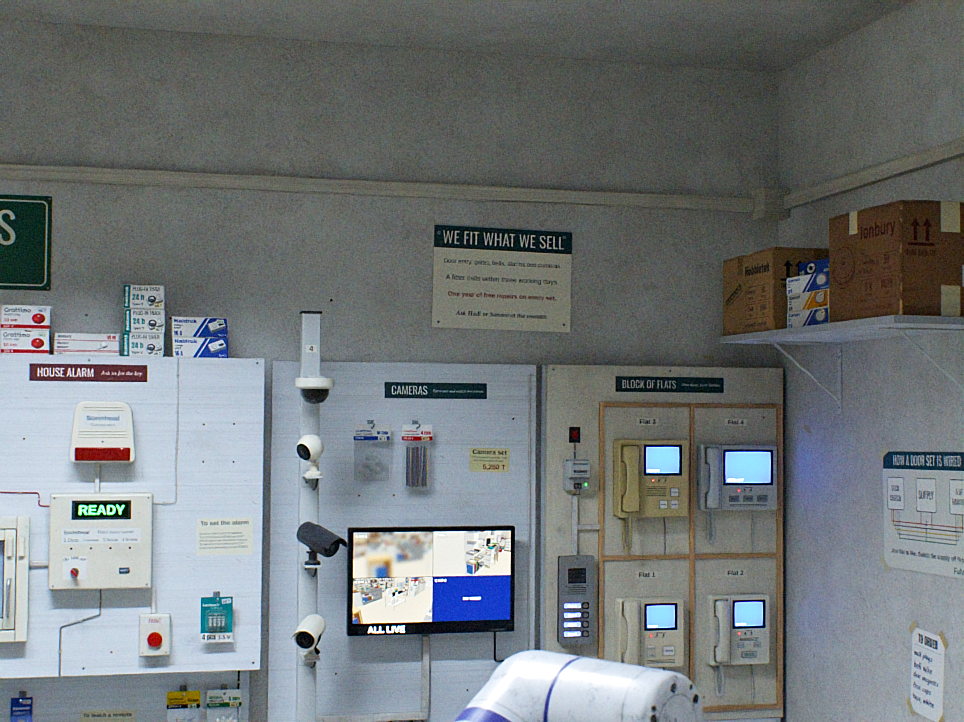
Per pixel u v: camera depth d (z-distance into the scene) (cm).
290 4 368.5
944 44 346.2
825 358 404.2
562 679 175.2
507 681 179.4
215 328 382.1
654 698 166.3
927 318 311.1
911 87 360.9
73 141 387.9
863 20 379.2
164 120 393.8
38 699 378.0
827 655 400.1
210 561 378.0
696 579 418.5
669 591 416.4
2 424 366.8
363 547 392.2
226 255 396.5
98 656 370.5
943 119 346.1
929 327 323.4
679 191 428.9
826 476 402.4
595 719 169.2
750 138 434.9
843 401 393.3
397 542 394.4
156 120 393.3
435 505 405.0
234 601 379.1
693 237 429.4
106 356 373.5
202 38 397.0
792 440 423.9
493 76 416.4
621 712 167.0
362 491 400.2
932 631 347.2
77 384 371.5
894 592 365.0
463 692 405.1
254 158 399.3
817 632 406.2
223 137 397.4
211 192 396.1
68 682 380.0
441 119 412.3
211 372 379.7
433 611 396.2
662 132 428.2
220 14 378.4
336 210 404.2
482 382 409.4
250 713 393.8
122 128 391.0
